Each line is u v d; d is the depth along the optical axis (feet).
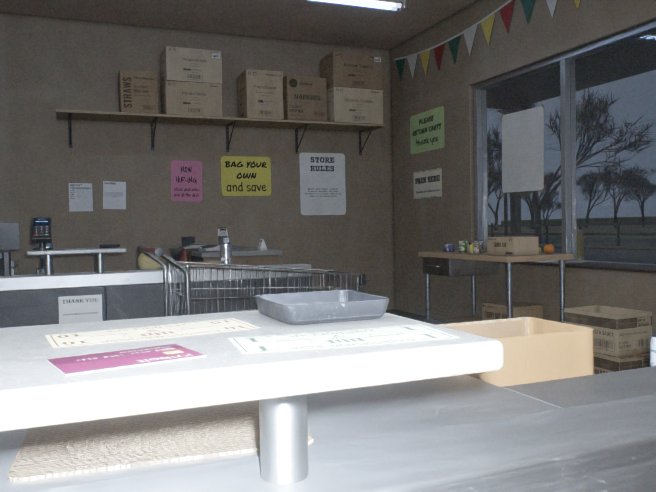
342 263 24.728
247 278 10.869
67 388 1.139
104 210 21.451
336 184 24.566
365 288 25.115
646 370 3.434
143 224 21.930
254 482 1.731
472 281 20.064
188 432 2.494
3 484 2.049
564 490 1.895
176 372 1.222
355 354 1.361
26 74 20.491
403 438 2.064
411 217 24.176
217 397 1.235
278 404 1.705
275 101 22.144
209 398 1.229
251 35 23.069
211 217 22.798
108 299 10.638
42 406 1.120
